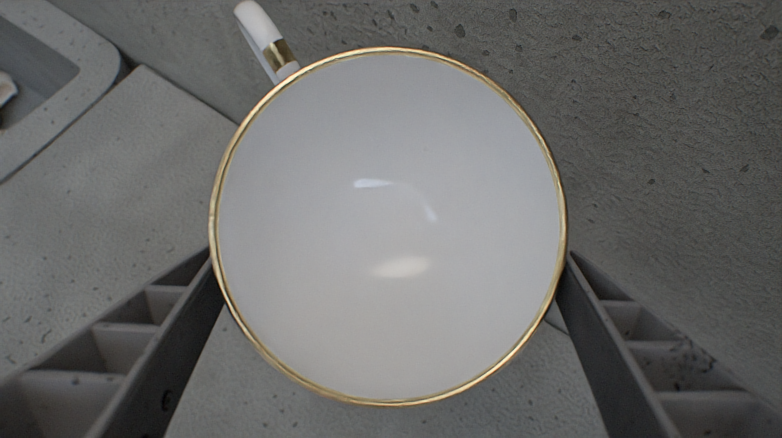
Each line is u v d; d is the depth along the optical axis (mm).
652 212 210
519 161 145
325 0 228
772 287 199
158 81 445
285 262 152
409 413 333
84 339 98
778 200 164
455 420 333
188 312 109
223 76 373
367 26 225
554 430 332
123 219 385
